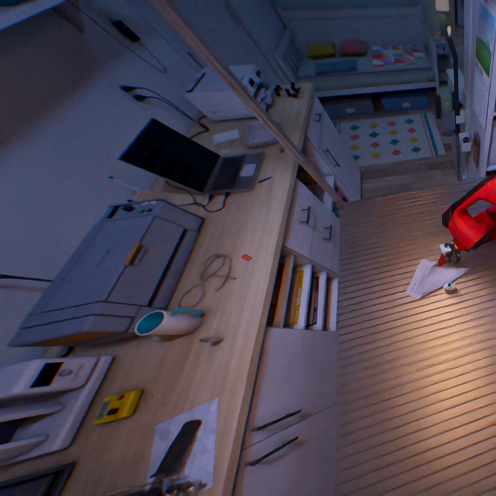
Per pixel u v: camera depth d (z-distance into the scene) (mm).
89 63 865
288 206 958
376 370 718
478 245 621
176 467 522
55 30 797
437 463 610
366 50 2711
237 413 577
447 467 610
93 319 556
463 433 645
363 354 741
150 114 1028
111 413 543
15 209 645
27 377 498
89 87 850
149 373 615
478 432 647
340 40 2692
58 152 744
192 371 621
